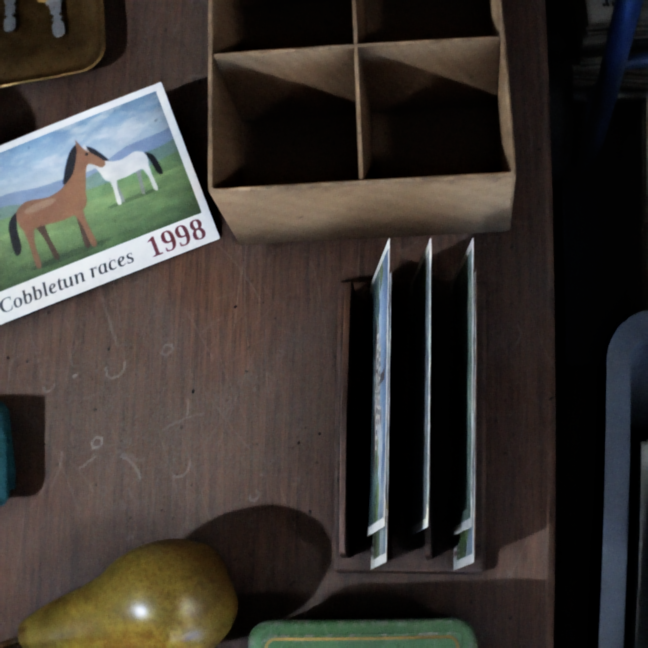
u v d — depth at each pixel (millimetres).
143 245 819
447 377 782
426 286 708
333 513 773
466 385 702
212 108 733
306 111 824
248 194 726
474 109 824
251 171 830
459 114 824
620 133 1625
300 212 760
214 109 738
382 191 727
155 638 707
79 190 810
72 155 806
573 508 1531
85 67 855
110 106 805
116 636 716
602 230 1593
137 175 813
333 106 818
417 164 820
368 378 784
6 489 788
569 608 1506
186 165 815
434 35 838
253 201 738
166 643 708
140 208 816
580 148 1626
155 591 705
